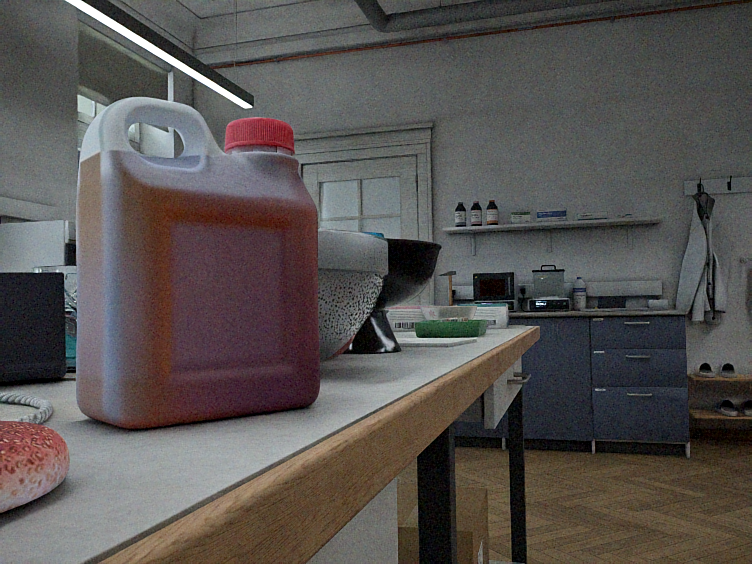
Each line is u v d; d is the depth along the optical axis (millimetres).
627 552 2476
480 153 5022
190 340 332
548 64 4901
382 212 5246
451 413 531
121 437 301
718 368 4517
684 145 4621
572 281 4804
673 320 4013
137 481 221
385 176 5231
